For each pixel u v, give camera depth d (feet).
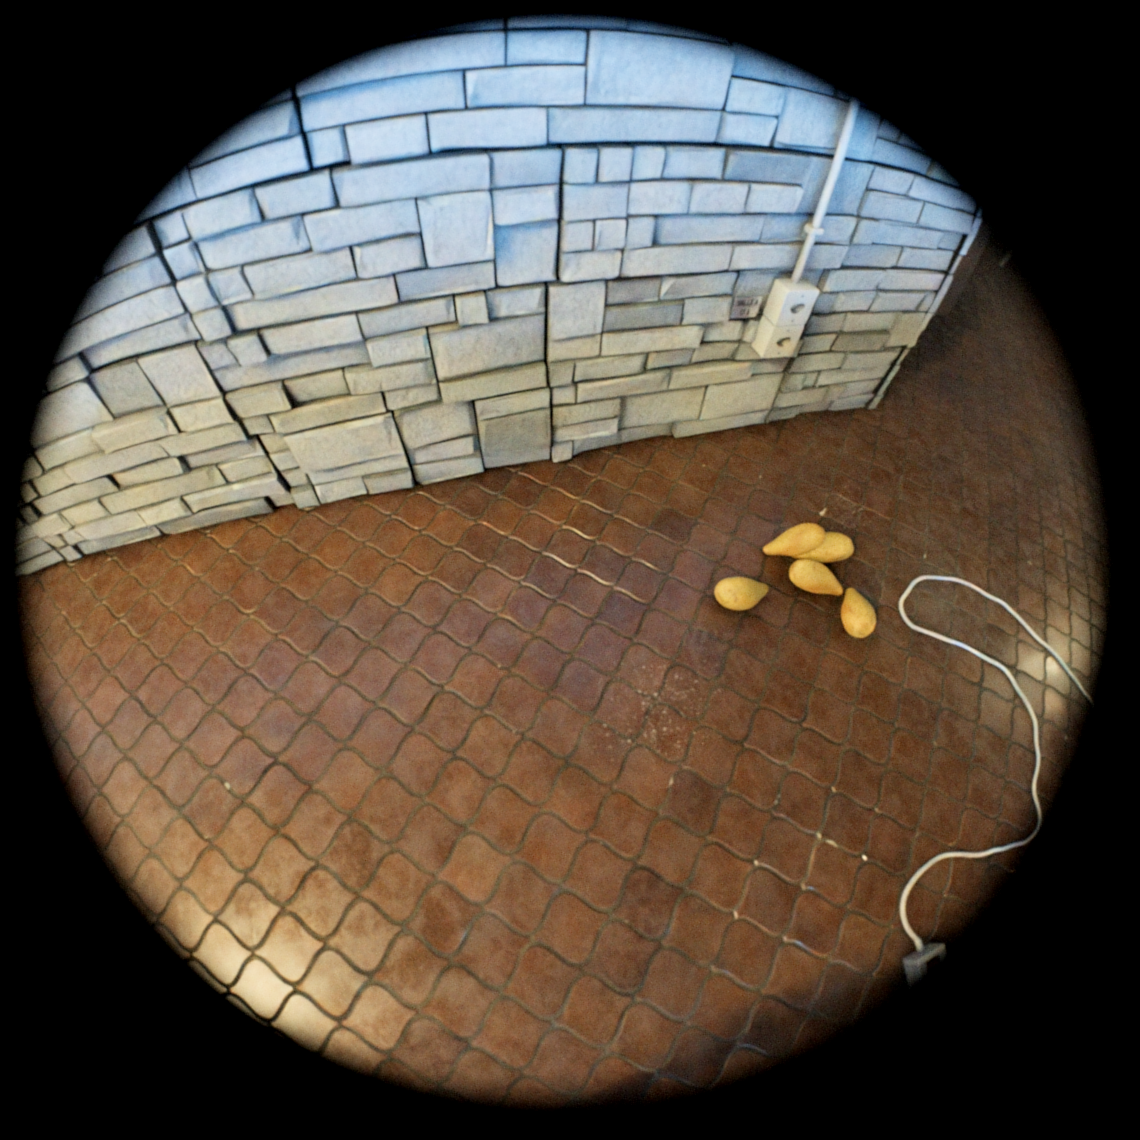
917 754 2.518
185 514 3.004
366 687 2.650
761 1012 1.865
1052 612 3.044
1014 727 2.590
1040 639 2.895
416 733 2.531
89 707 2.472
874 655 2.847
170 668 2.647
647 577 3.100
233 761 2.390
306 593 2.955
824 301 3.040
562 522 3.324
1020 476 3.805
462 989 1.911
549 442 3.436
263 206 1.804
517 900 2.125
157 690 2.565
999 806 2.338
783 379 3.606
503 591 3.010
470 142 1.817
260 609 2.882
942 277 3.036
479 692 2.661
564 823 2.321
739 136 2.036
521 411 3.183
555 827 2.307
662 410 3.537
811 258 2.695
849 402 4.031
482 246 2.223
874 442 3.898
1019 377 4.712
